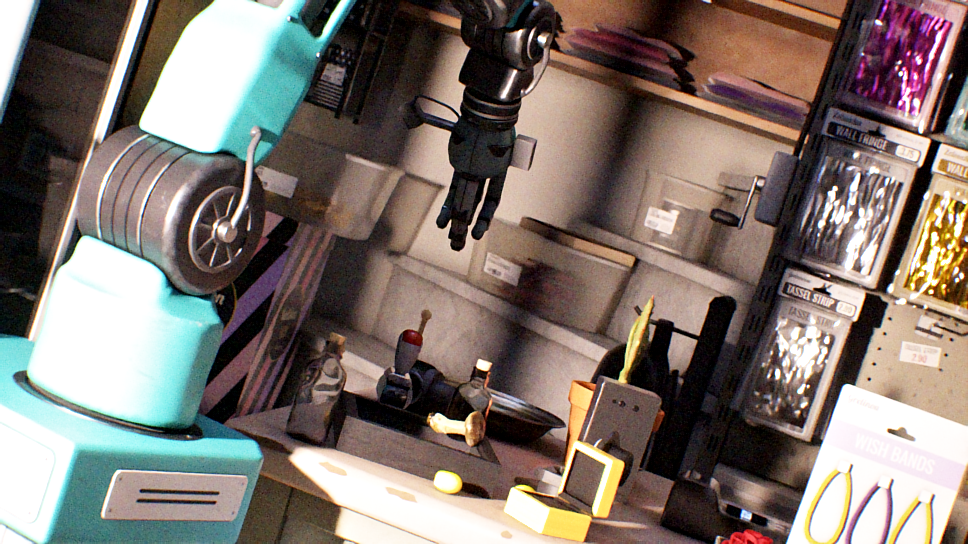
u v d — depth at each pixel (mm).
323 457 1677
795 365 2843
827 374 2843
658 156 4155
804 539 1806
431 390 2019
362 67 4293
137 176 1486
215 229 1493
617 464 1688
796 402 2843
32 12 1544
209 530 1528
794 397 2843
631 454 1781
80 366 1474
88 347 1473
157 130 1515
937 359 2923
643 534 1837
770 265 2974
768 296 2974
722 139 4126
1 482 1392
